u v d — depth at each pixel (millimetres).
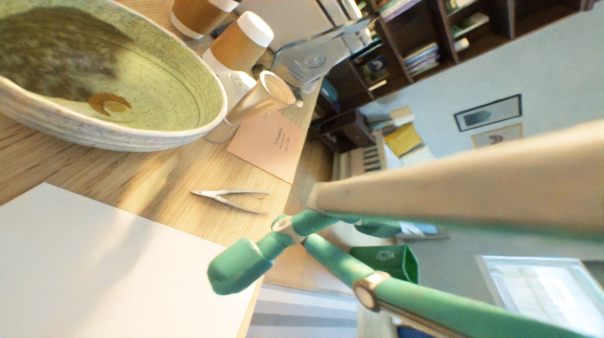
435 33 1425
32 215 123
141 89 184
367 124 1933
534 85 1644
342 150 2183
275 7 400
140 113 178
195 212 198
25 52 126
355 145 2105
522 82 1639
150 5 261
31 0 112
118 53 163
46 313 113
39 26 125
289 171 340
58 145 145
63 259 125
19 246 115
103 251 139
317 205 69
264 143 320
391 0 1145
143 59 173
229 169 250
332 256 100
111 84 169
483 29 1364
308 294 1282
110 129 102
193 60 172
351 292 1644
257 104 184
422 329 59
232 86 225
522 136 2081
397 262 1481
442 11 1137
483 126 2065
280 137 361
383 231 124
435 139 2321
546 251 2070
